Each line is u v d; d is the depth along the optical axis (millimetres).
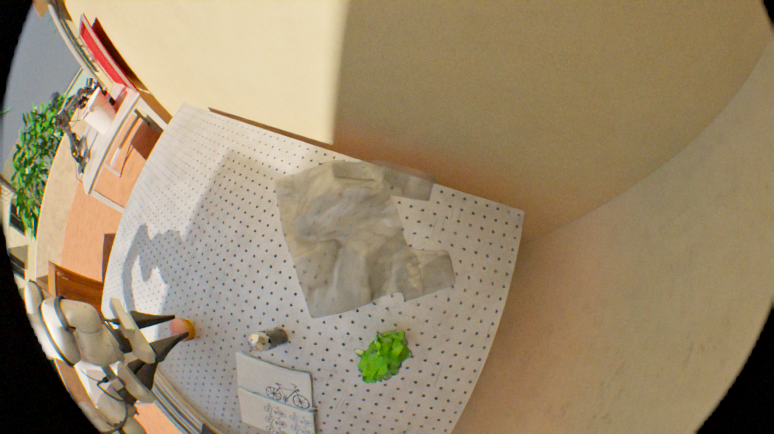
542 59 270
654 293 211
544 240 772
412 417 286
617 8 155
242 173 537
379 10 297
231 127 609
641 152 297
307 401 292
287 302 400
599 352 271
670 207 240
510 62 298
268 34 394
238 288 407
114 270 372
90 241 1122
